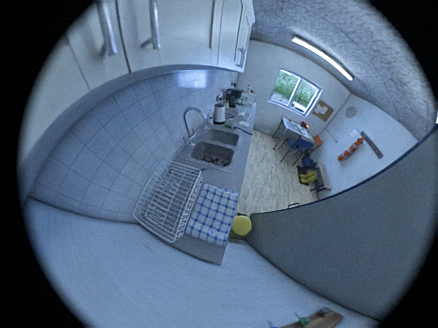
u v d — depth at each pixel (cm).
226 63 29.5
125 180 25.9
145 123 30.2
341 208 17.4
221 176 61.4
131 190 29.9
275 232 55.3
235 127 90.9
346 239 9.9
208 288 13.9
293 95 144.7
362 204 9.2
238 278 22.9
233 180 60.8
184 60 11.4
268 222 71.9
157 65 7.1
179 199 48.8
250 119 114.2
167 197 47.9
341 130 106.5
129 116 20.3
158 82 25.0
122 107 15.3
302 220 36.3
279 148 227.9
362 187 10.7
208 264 30.1
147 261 13.7
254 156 197.6
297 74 101.3
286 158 210.0
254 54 92.5
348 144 90.2
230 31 14.1
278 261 35.6
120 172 22.7
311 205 34.3
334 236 15.2
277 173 179.8
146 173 39.7
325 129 159.9
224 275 23.8
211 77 65.8
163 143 48.1
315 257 17.4
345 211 15.2
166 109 39.7
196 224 41.9
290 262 27.6
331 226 18.6
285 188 161.8
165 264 17.7
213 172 62.3
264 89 153.9
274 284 17.7
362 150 57.5
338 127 114.6
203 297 9.5
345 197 17.0
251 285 18.3
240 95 114.6
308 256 20.8
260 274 26.9
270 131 246.3
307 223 32.0
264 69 115.4
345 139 97.4
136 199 33.4
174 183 51.6
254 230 94.0
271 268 33.0
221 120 93.6
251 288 16.4
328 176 139.6
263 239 66.4
